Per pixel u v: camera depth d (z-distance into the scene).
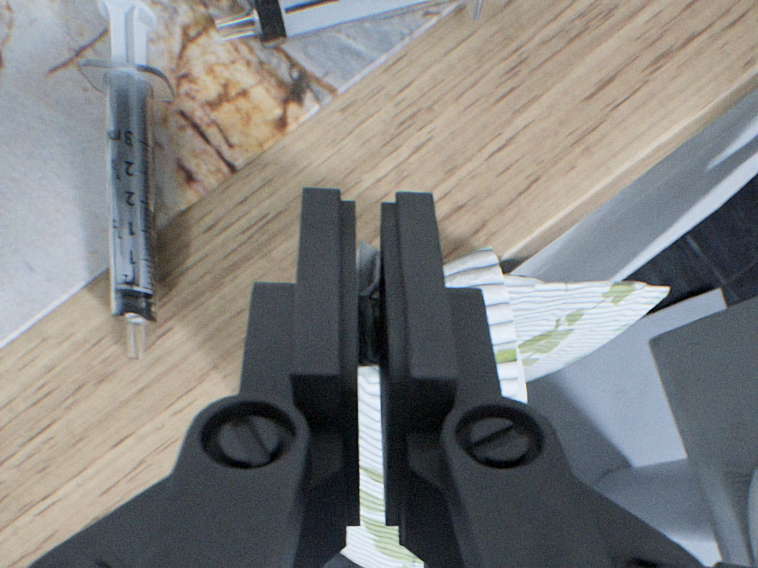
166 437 0.174
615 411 0.972
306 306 0.069
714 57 0.175
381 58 0.167
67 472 0.173
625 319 0.243
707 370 0.388
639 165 0.184
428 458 0.069
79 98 0.162
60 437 0.172
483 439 0.064
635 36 0.173
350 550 0.196
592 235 0.376
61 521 0.174
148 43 0.162
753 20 0.175
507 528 0.057
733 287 0.981
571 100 0.173
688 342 0.386
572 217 0.186
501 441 0.065
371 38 0.166
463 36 0.170
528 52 0.171
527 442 0.064
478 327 0.082
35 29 0.160
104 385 0.172
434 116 0.171
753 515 0.394
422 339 0.067
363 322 0.090
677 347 0.386
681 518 0.699
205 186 0.166
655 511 0.758
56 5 0.160
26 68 0.161
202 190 0.166
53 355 0.170
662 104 0.175
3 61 0.160
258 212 0.170
